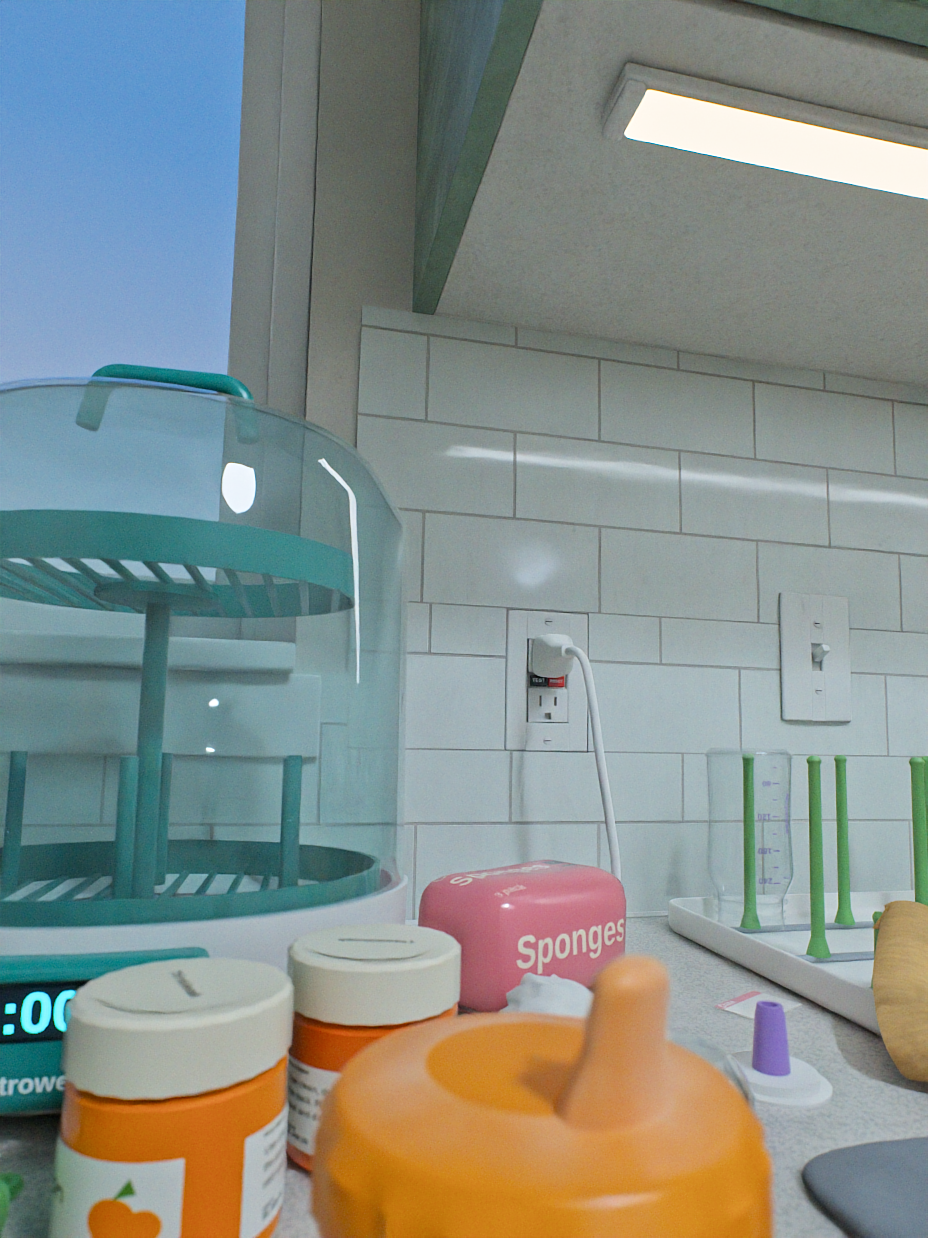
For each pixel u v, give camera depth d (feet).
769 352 2.259
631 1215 0.327
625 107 1.331
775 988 1.481
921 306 2.010
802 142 1.407
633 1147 0.359
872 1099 1.027
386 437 2.035
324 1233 0.372
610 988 0.374
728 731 2.184
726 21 1.233
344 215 2.080
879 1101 1.021
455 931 1.284
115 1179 0.635
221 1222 0.657
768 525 2.278
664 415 2.232
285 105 2.414
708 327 2.130
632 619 2.148
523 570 2.088
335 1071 0.813
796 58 1.297
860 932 1.872
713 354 2.278
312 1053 0.827
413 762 1.971
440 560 2.037
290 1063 0.850
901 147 1.430
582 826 2.058
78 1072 0.658
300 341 2.354
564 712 2.071
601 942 1.385
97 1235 0.633
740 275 1.890
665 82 1.313
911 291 1.944
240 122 2.524
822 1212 0.779
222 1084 0.662
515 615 2.067
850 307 2.019
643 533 2.181
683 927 1.838
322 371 2.025
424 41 2.072
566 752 2.067
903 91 1.361
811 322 2.094
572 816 2.054
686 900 1.970
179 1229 0.637
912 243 1.761
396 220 2.113
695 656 2.182
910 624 2.361
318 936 0.932
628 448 2.195
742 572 2.243
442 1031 0.488
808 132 1.388
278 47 2.571
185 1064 0.650
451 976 0.873
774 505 2.289
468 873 1.391
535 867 1.477
